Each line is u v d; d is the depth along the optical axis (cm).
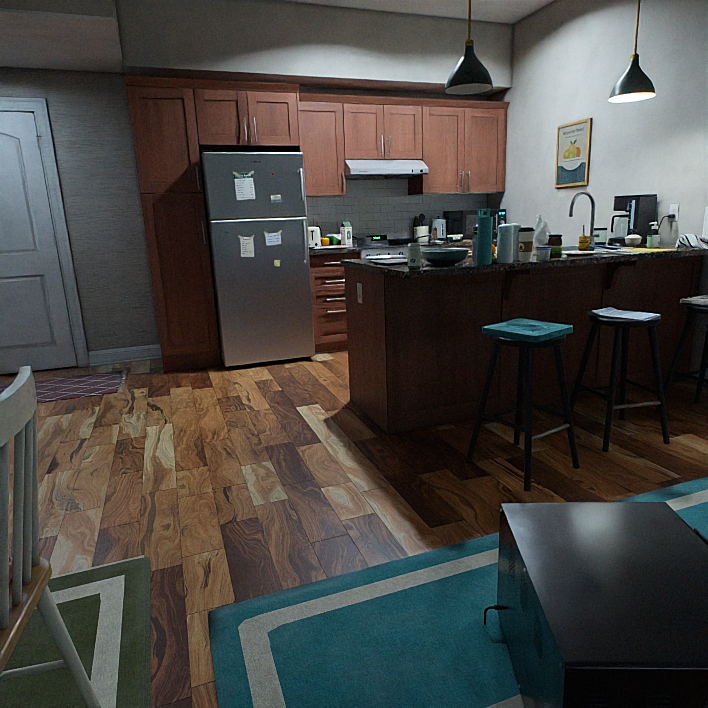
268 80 449.1
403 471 249.5
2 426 87.2
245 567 184.2
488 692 132.1
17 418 92.4
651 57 363.6
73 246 440.6
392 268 261.7
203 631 155.9
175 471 258.3
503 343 227.1
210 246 425.5
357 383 332.3
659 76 359.7
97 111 425.8
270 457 269.8
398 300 278.0
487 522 205.6
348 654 145.3
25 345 444.9
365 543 195.2
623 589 112.6
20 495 98.5
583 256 289.2
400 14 454.3
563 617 105.6
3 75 400.1
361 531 202.8
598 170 418.3
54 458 278.3
